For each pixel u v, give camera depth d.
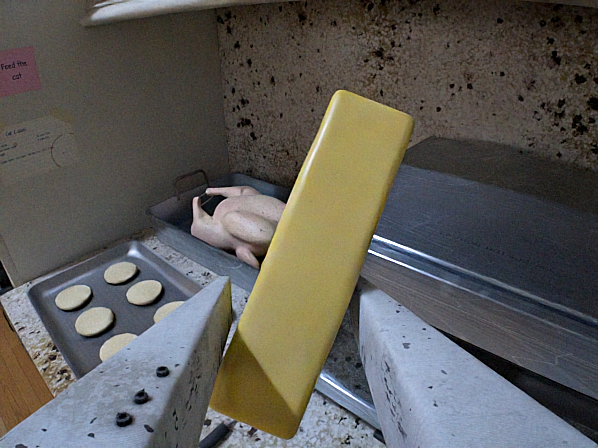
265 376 0.112
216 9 0.812
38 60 0.565
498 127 0.542
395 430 0.076
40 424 0.055
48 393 1.414
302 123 0.789
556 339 0.208
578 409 0.171
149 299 0.606
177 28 0.758
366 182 0.121
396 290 0.280
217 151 0.964
